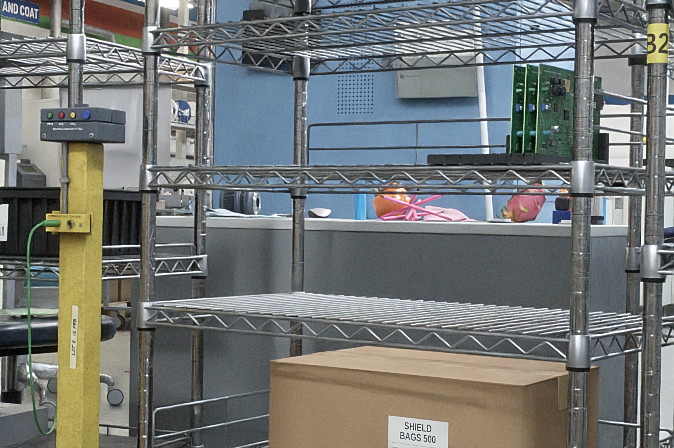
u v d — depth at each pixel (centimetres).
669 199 851.5
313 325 281.0
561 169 166.4
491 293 264.0
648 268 160.8
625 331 175.9
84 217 195.9
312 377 195.5
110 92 262.5
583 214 164.8
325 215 313.4
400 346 180.2
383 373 188.5
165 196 773.8
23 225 226.7
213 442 291.6
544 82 173.3
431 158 178.7
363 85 484.4
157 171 207.5
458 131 468.6
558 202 274.4
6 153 414.1
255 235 287.1
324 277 279.9
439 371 190.0
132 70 234.5
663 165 161.1
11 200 227.7
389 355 210.1
